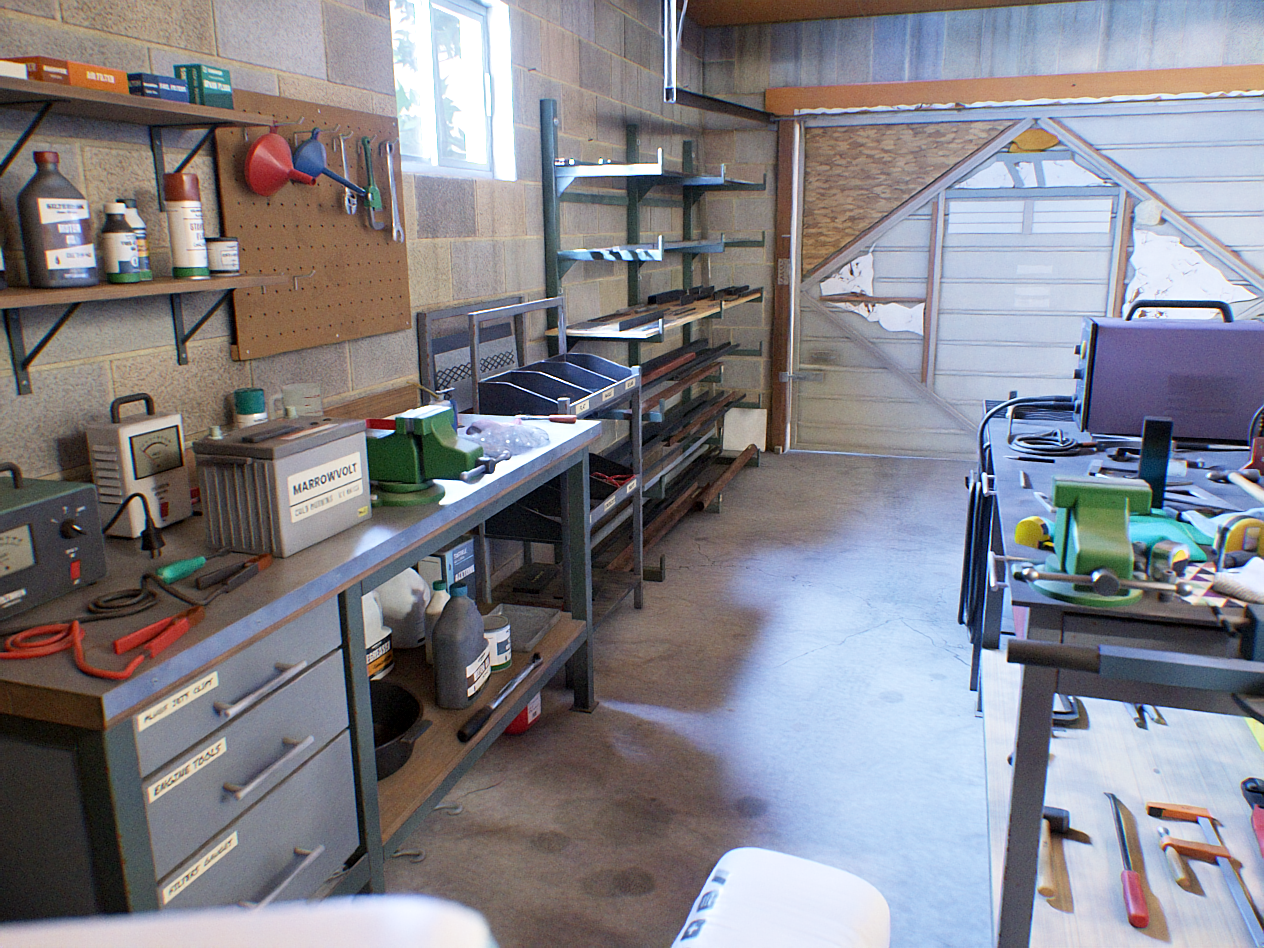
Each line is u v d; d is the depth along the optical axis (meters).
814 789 2.604
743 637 3.565
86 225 1.688
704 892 1.594
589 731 2.913
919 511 5.100
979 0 5.325
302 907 0.310
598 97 4.401
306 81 2.466
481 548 3.158
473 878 2.261
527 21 3.655
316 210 2.493
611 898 2.190
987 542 3.016
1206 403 2.496
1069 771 2.274
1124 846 1.955
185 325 2.133
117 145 1.936
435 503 2.035
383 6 2.763
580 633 2.916
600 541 4.654
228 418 2.278
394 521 1.913
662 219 5.462
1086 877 1.906
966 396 6.090
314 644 1.676
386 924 0.297
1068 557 1.443
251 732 1.535
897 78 5.745
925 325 6.032
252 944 0.293
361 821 1.860
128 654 1.325
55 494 1.498
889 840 2.386
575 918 2.127
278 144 2.196
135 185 1.979
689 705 3.065
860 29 5.744
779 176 6.040
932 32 5.633
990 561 1.931
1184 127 5.407
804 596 3.952
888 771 2.686
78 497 1.532
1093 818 2.094
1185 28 5.258
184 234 1.907
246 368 2.325
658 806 2.534
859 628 3.635
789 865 1.621
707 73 6.065
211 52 2.153
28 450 1.789
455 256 3.252
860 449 6.326
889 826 2.442
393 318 2.868
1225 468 2.263
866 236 6.008
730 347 5.834
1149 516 1.891
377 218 2.755
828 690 3.155
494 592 3.638
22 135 1.638
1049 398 2.728
